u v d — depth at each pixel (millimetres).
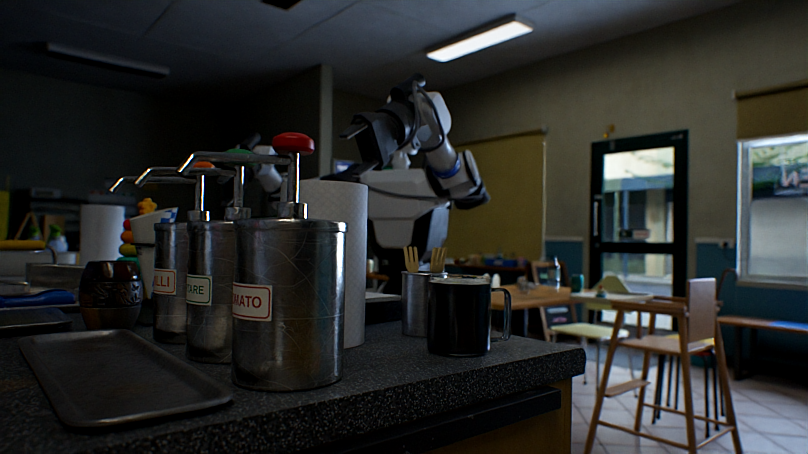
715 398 2813
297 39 5534
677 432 2881
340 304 556
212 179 8428
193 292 635
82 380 535
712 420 2532
